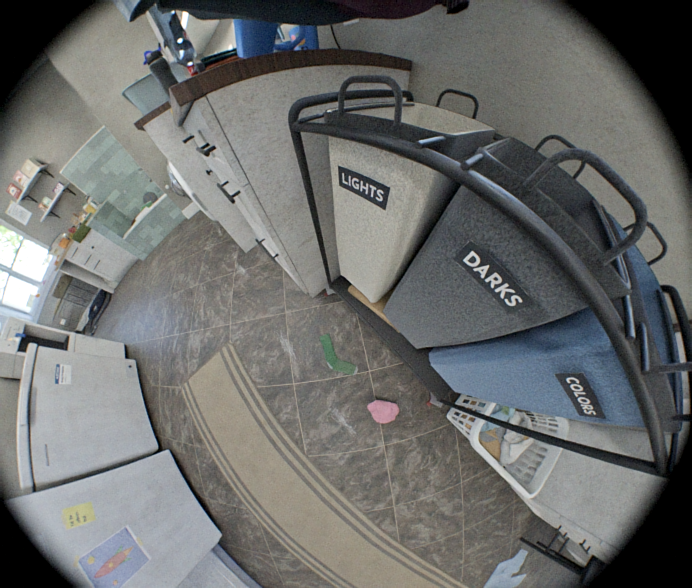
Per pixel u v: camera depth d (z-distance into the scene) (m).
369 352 0.785
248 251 1.130
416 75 0.191
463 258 0.174
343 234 0.409
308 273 0.703
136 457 0.421
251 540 0.383
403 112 0.232
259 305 0.948
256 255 1.102
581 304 0.064
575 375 0.077
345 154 0.208
